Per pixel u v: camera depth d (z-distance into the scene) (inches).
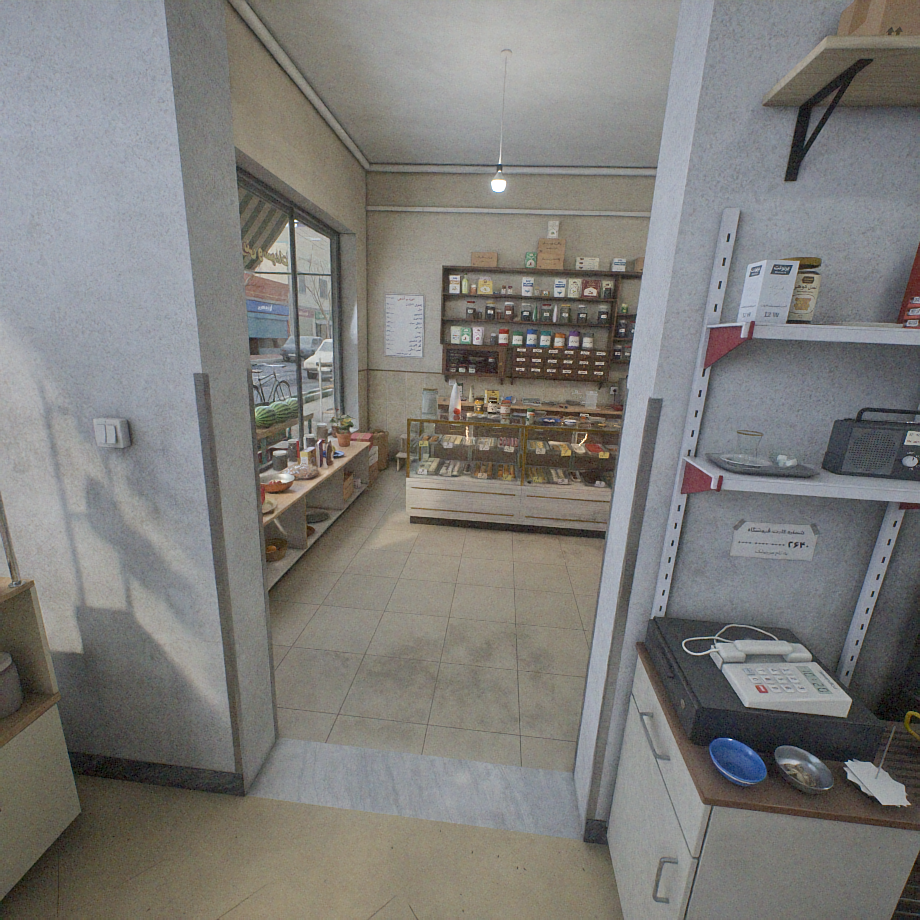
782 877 35.68
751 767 36.22
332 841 59.30
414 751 72.72
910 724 45.96
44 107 43.74
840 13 36.28
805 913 36.39
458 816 63.12
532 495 152.98
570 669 92.68
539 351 211.64
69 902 51.84
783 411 44.42
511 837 60.76
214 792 64.74
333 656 93.27
